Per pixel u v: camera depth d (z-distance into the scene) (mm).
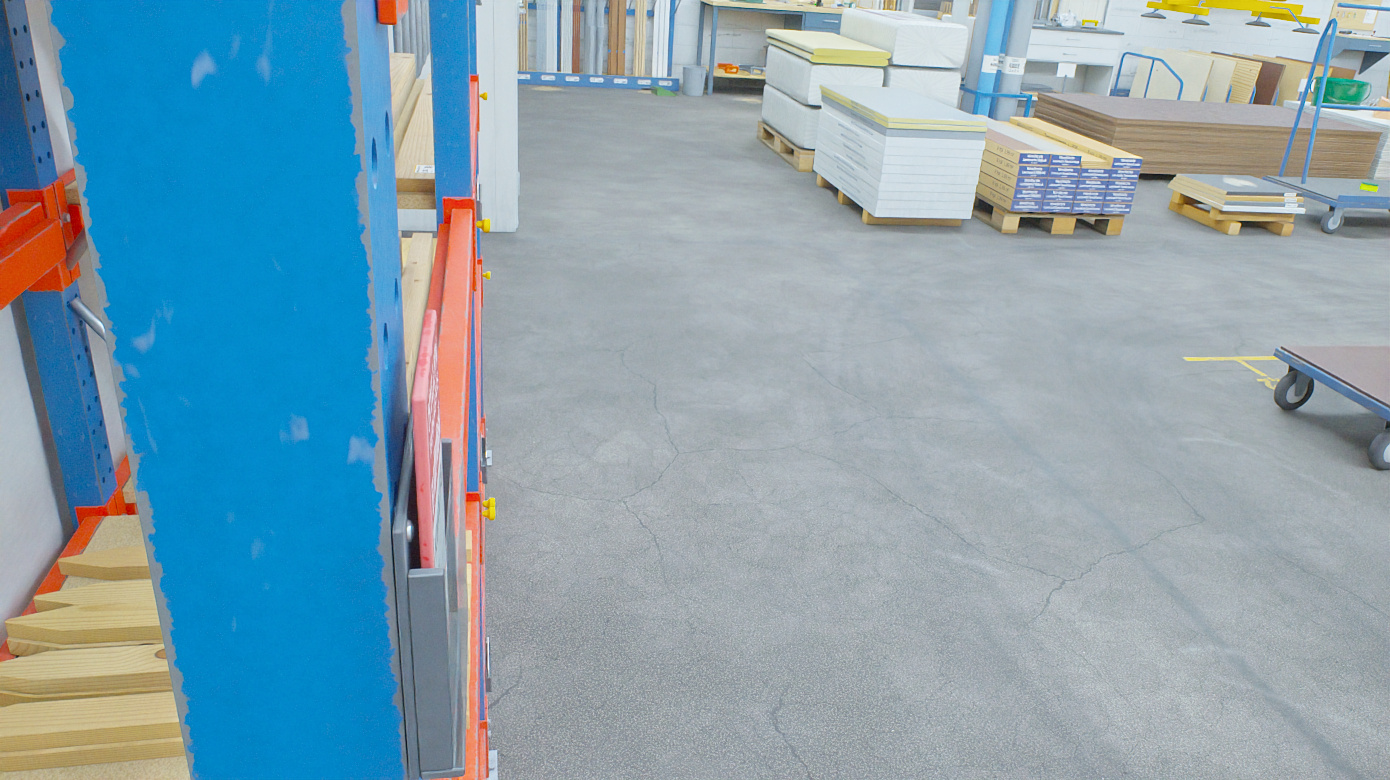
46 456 1442
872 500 2911
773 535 2701
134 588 1295
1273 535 2894
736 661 2219
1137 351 4210
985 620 2423
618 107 8918
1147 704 2186
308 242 189
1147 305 4800
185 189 180
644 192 6106
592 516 2720
